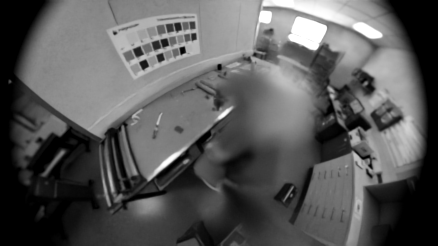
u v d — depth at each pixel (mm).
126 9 266
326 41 1352
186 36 770
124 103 676
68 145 740
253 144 138
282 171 1262
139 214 816
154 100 977
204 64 1174
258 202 77
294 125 81
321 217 432
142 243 550
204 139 1434
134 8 298
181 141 674
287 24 1858
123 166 514
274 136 98
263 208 58
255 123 78
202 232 675
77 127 374
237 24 1082
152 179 496
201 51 1048
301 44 2002
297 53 2305
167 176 999
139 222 741
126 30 370
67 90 227
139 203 919
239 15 969
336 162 704
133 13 320
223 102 605
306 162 1299
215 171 488
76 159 1043
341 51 1155
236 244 573
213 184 446
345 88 1363
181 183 1191
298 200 939
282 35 2244
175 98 982
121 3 212
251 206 70
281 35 2268
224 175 474
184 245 437
